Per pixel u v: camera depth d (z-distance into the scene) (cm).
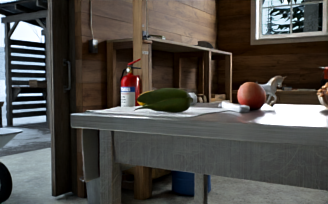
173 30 422.7
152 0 384.7
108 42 321.5
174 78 424.5
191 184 308.8
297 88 476.8
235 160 77.6
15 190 329.5
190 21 458.0
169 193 318.9
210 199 301.8
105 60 323.7
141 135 89.7
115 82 323.6
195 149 82.3
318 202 293.3
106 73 325.6
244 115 86.7
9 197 309.0
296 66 478.2
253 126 69.2
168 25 413.0
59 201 297.9
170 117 81.9
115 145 94.0
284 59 485.6
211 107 117.7
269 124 67.8
